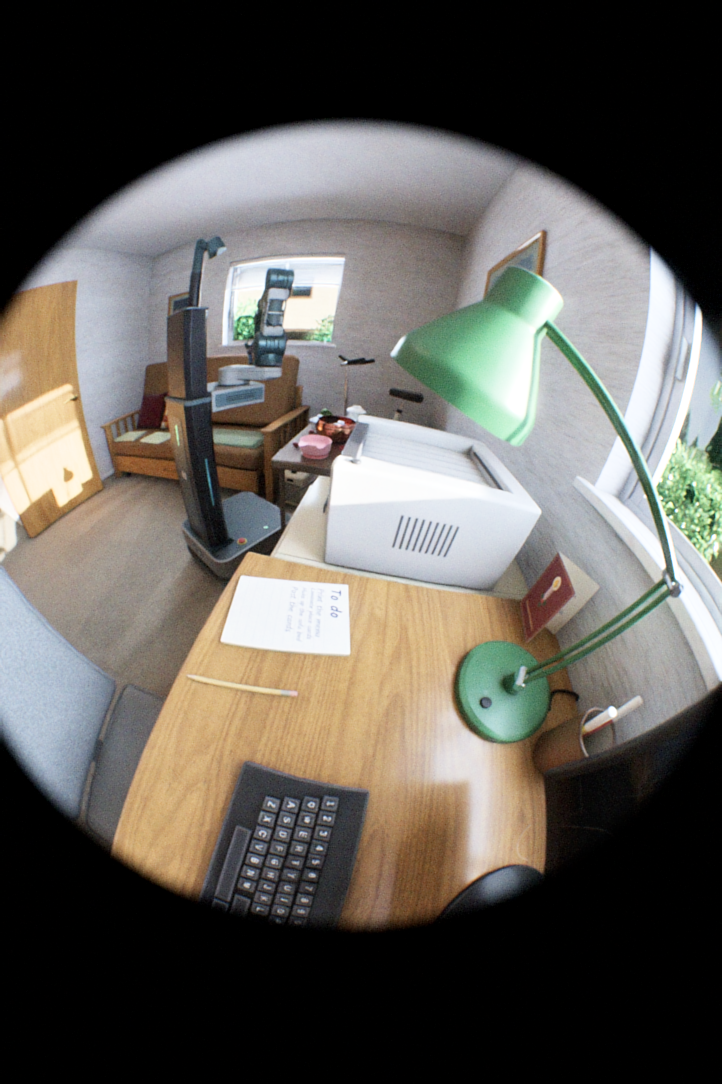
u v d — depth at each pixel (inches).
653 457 9.99
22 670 5.66
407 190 25.82
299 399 82.62
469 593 17.76
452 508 15.35
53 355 31.11
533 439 23.24
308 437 38.44
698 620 3.85
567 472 17.45
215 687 10.33
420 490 14.98
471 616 16.03
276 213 39.38
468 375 5.26
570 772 3.84
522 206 12.67
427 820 6.08
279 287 24.32
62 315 26.12
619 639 9.22
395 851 4.82
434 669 12.80
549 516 19.62
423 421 86.06
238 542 46.39
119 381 68.30
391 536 17.29
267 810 5.80
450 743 9.32
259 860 3.63
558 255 11.83
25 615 7.26
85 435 55.58
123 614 37.99
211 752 7.67
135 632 36.04
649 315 5.22
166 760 6.58
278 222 45.31
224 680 10.76
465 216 31.54
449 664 13.08
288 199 31.98
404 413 85.49
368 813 6.48
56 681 8.43
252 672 11.46
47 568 38.33
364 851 4.85
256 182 21.53
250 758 7.93
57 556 42.40
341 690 11.46
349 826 5.65
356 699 11.14
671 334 4.90
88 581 40.71
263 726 9.33
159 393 75.87
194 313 21.65
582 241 7.35
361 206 36.43
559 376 17.84
